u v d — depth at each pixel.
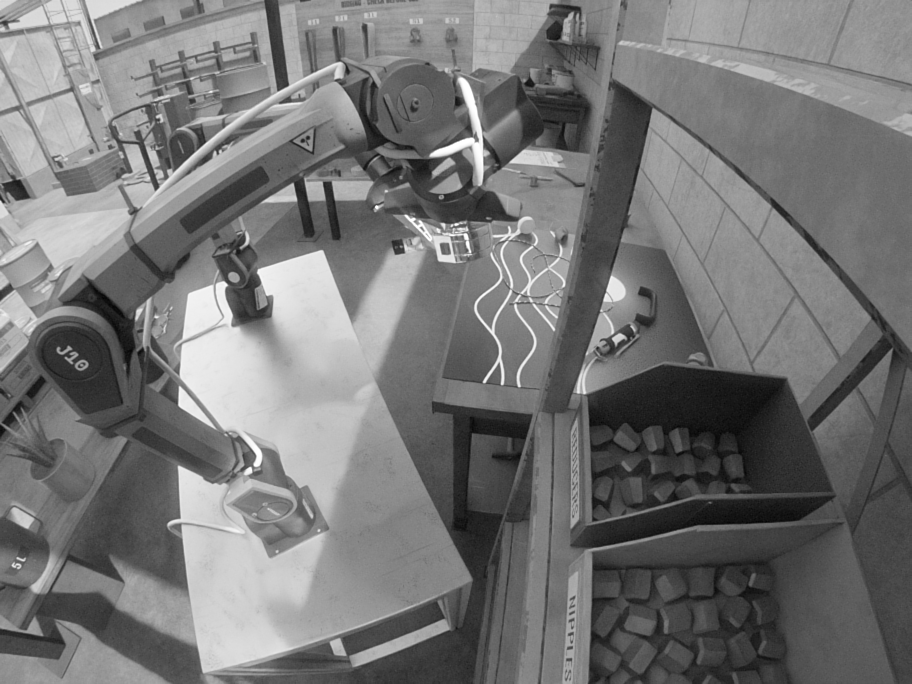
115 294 0.188
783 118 0.060
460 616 0.766
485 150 0.286
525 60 4.959
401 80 0.202
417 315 2.117
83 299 0.177
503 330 0.841
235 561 0.446
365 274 2.381
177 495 1.307
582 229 0.309
